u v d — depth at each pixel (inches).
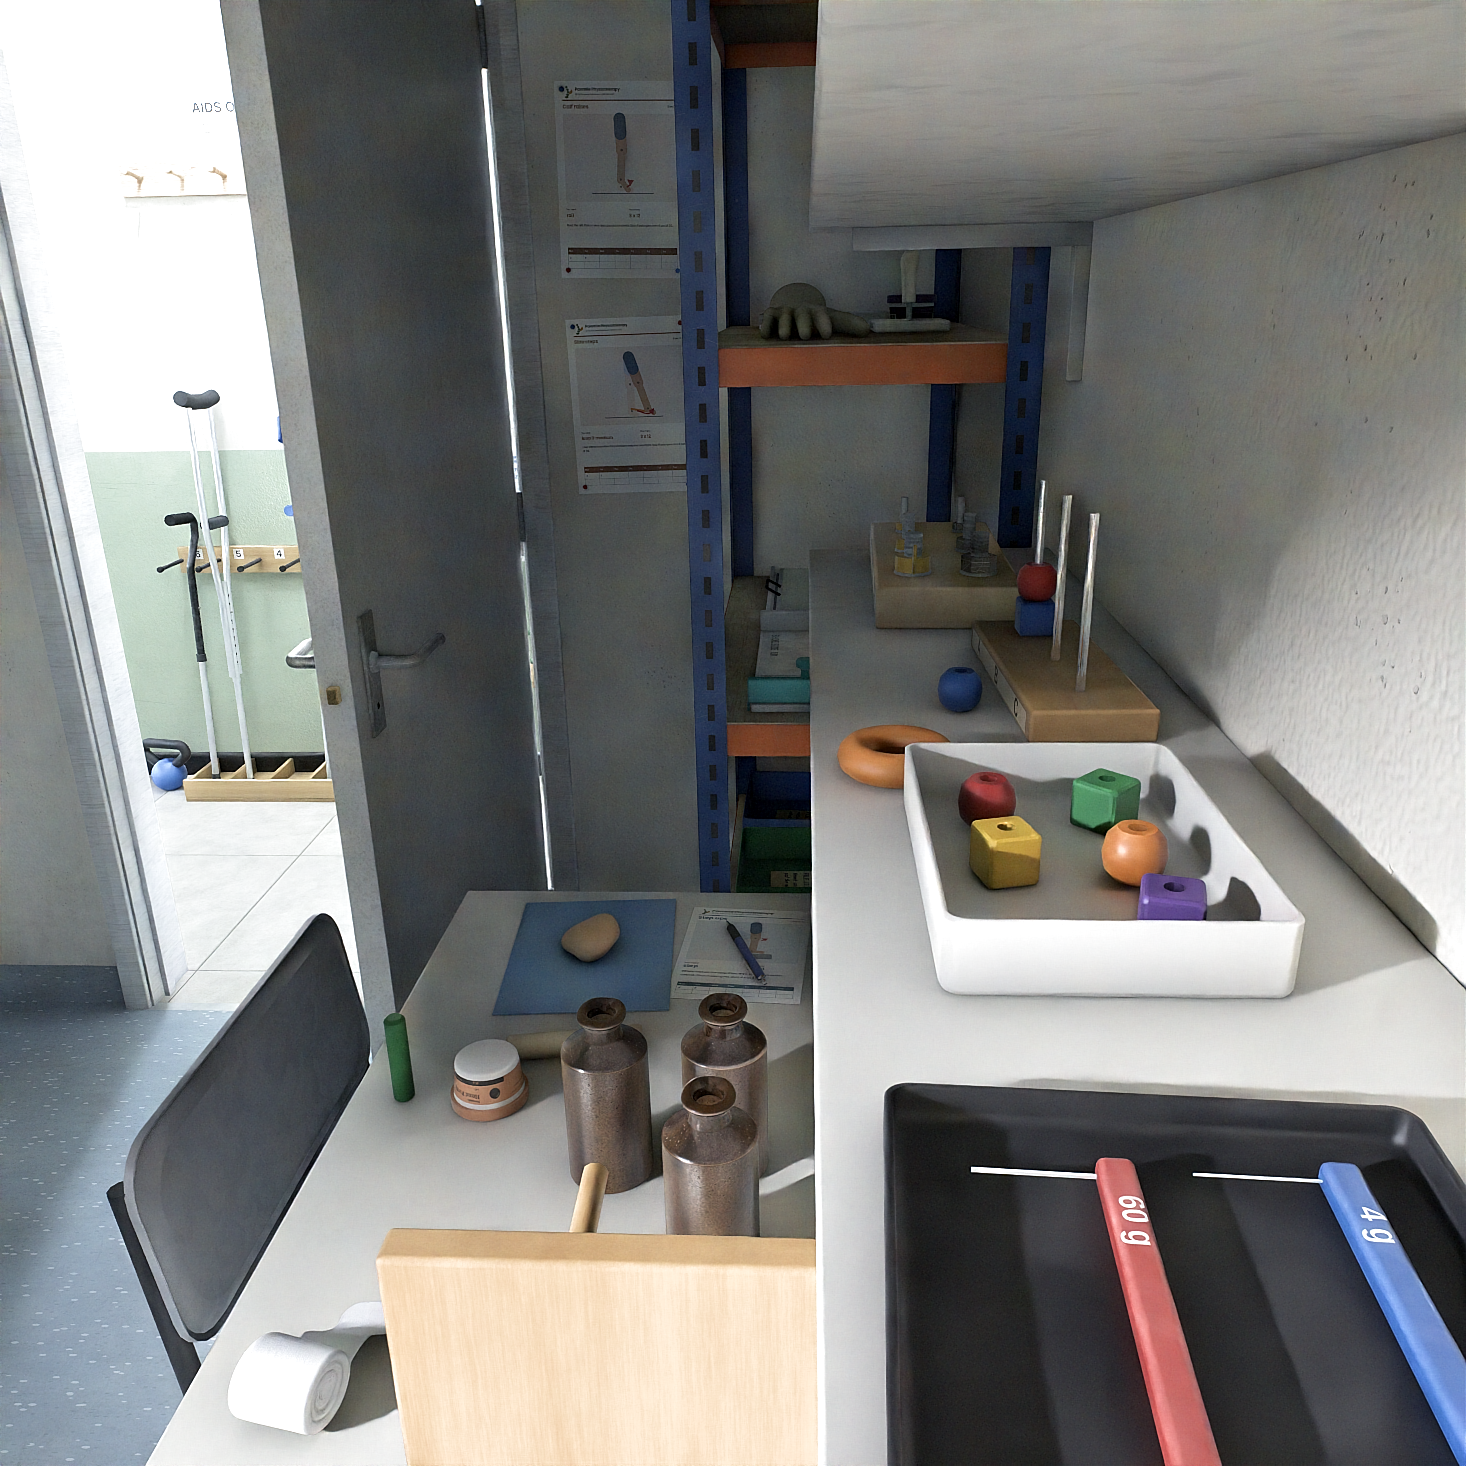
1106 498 42.00
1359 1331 12.75
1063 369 46.12
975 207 34.66
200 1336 40.08
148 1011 102.77
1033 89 13.98
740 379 51.14
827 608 42.57
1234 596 29.47
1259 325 27.85
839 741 30.03
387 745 59.68
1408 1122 15.27
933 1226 14.29
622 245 80.36
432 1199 38.81
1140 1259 13.23
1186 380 33.18
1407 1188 14.73
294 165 48.80
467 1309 17.54
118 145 129.32
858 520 85.88
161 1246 38.49
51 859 98.99
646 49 76.39
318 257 51.21
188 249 132.58
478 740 76.30
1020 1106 15.91
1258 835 24.46
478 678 76.30
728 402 80.46
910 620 39.59
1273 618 27.01
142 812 101.45
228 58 46.37
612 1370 17.80
